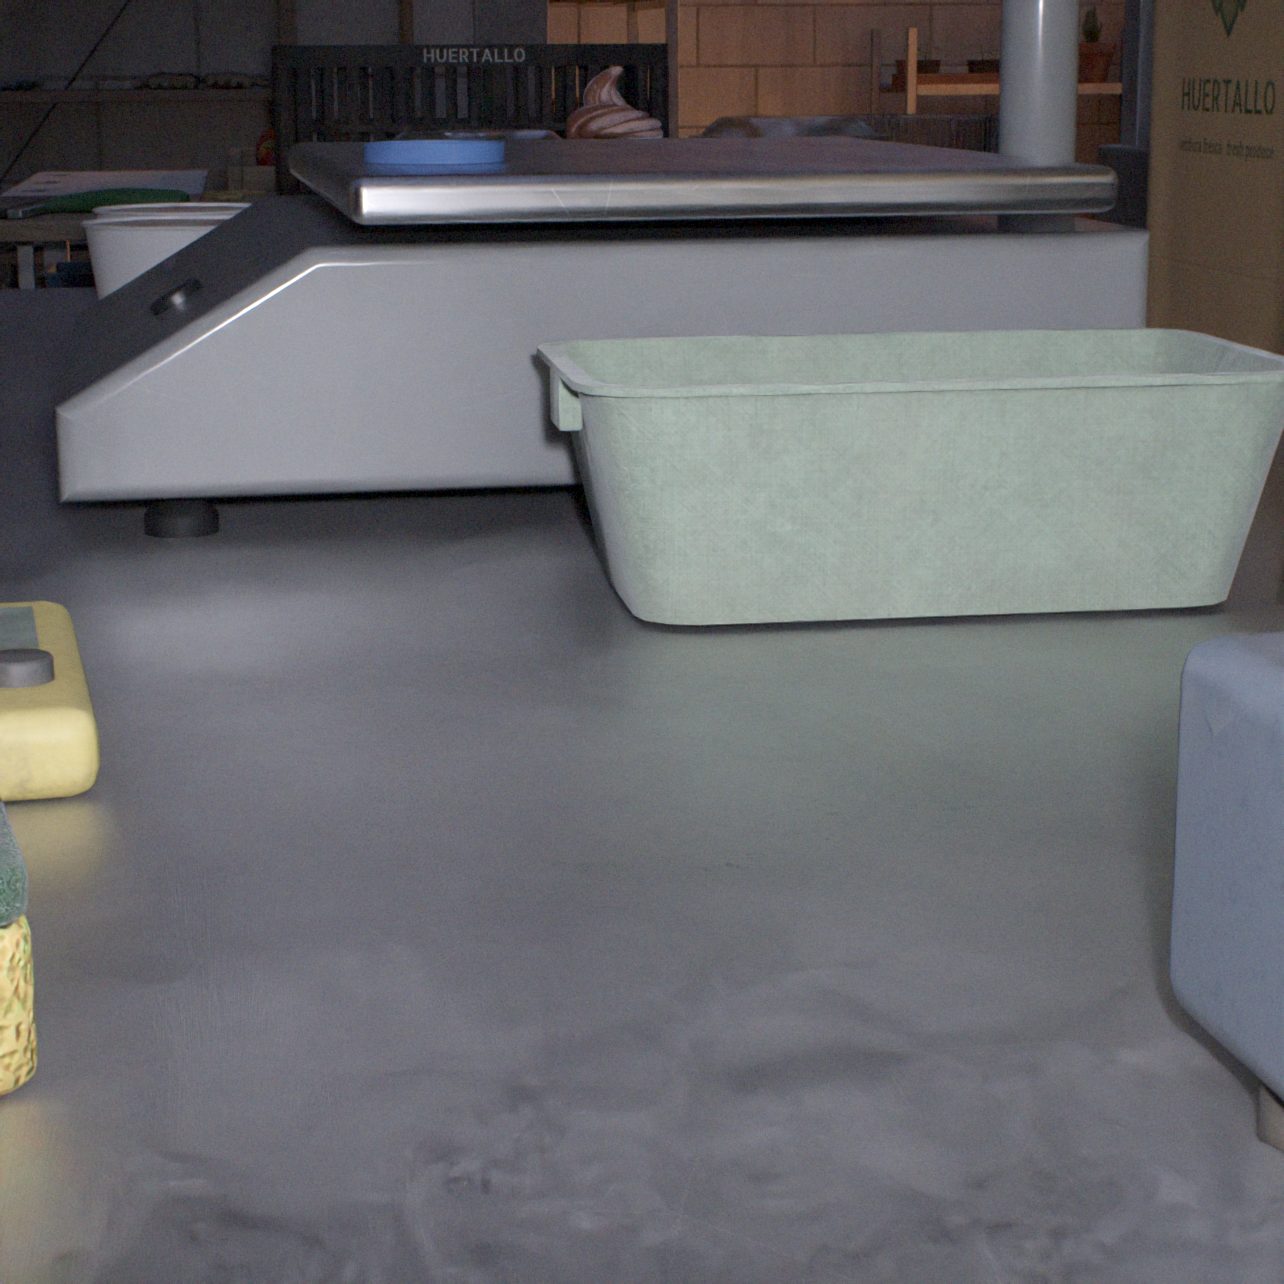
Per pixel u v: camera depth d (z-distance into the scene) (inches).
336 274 30.17
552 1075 14.52
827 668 24.11
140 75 206.98
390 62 105.64
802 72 353.58
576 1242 12.47
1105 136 361.40
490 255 30.47
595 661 24.44
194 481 30.38
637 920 17.11
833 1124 13.83
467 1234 12.57
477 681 23.69
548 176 30.06
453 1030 15.20
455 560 29.38
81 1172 13.29
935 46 355.46
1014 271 31.59
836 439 25.04
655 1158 13.42
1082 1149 13.50
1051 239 31.65
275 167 117.00
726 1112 14.00
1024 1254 12.32
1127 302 31.92
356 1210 12.83
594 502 27.30
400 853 18.58
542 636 25.51
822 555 25.50
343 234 32.03
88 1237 12.56
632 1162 13.37
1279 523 31.38
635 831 19.08
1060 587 26.01
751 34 351.56
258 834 19.06
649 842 18.81
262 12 207.25
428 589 27.79
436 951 16.54
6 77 205.69
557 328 30.75
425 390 30.63
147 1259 12.32
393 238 31.27
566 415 26.25
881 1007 15.52
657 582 25.48
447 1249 12.41
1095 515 25.75
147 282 38.89
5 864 14.10
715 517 25.18
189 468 30.34
